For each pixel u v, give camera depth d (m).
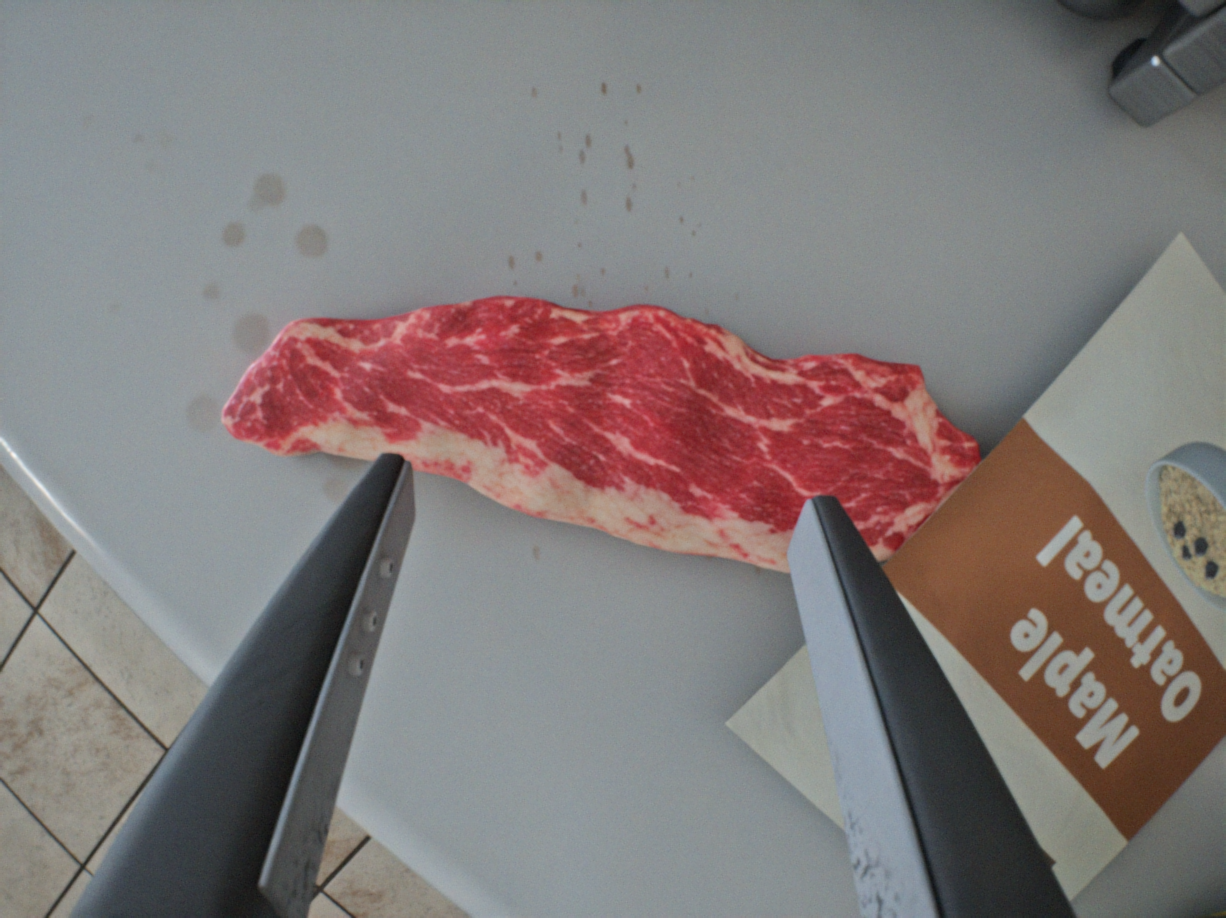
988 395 0.138
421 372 0.130
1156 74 0.115
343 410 0.131
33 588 1.079
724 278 0.139
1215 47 0.100
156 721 1.079
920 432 0.129
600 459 0.130
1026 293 0.137
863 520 0.130
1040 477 0.126
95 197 0.141
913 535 0.128
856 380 0.129
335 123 0.140
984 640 0.126
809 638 0.105
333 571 0.089
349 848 1.077
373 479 0.104
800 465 0.130
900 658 0.088
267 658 0.077
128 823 0.060
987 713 0.128
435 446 0.131
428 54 0.139
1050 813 0.131
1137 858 0.140
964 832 0.069
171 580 0.143
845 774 0.087
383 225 0.140
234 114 0.140
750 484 0.130
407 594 0.142
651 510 0.131
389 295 0.140
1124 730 0.130
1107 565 0.127
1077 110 0.136
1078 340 0.137
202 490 0.142
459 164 0.139
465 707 0.142
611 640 0.141
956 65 0.136
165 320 0.141
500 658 0.142
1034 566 0.126
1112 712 0.129
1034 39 0.136
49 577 1.077
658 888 0.142
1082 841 0.134
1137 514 0.126
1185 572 0.127
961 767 0.075
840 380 0.129
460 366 0.130
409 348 0.130
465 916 1.075
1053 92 0.136
